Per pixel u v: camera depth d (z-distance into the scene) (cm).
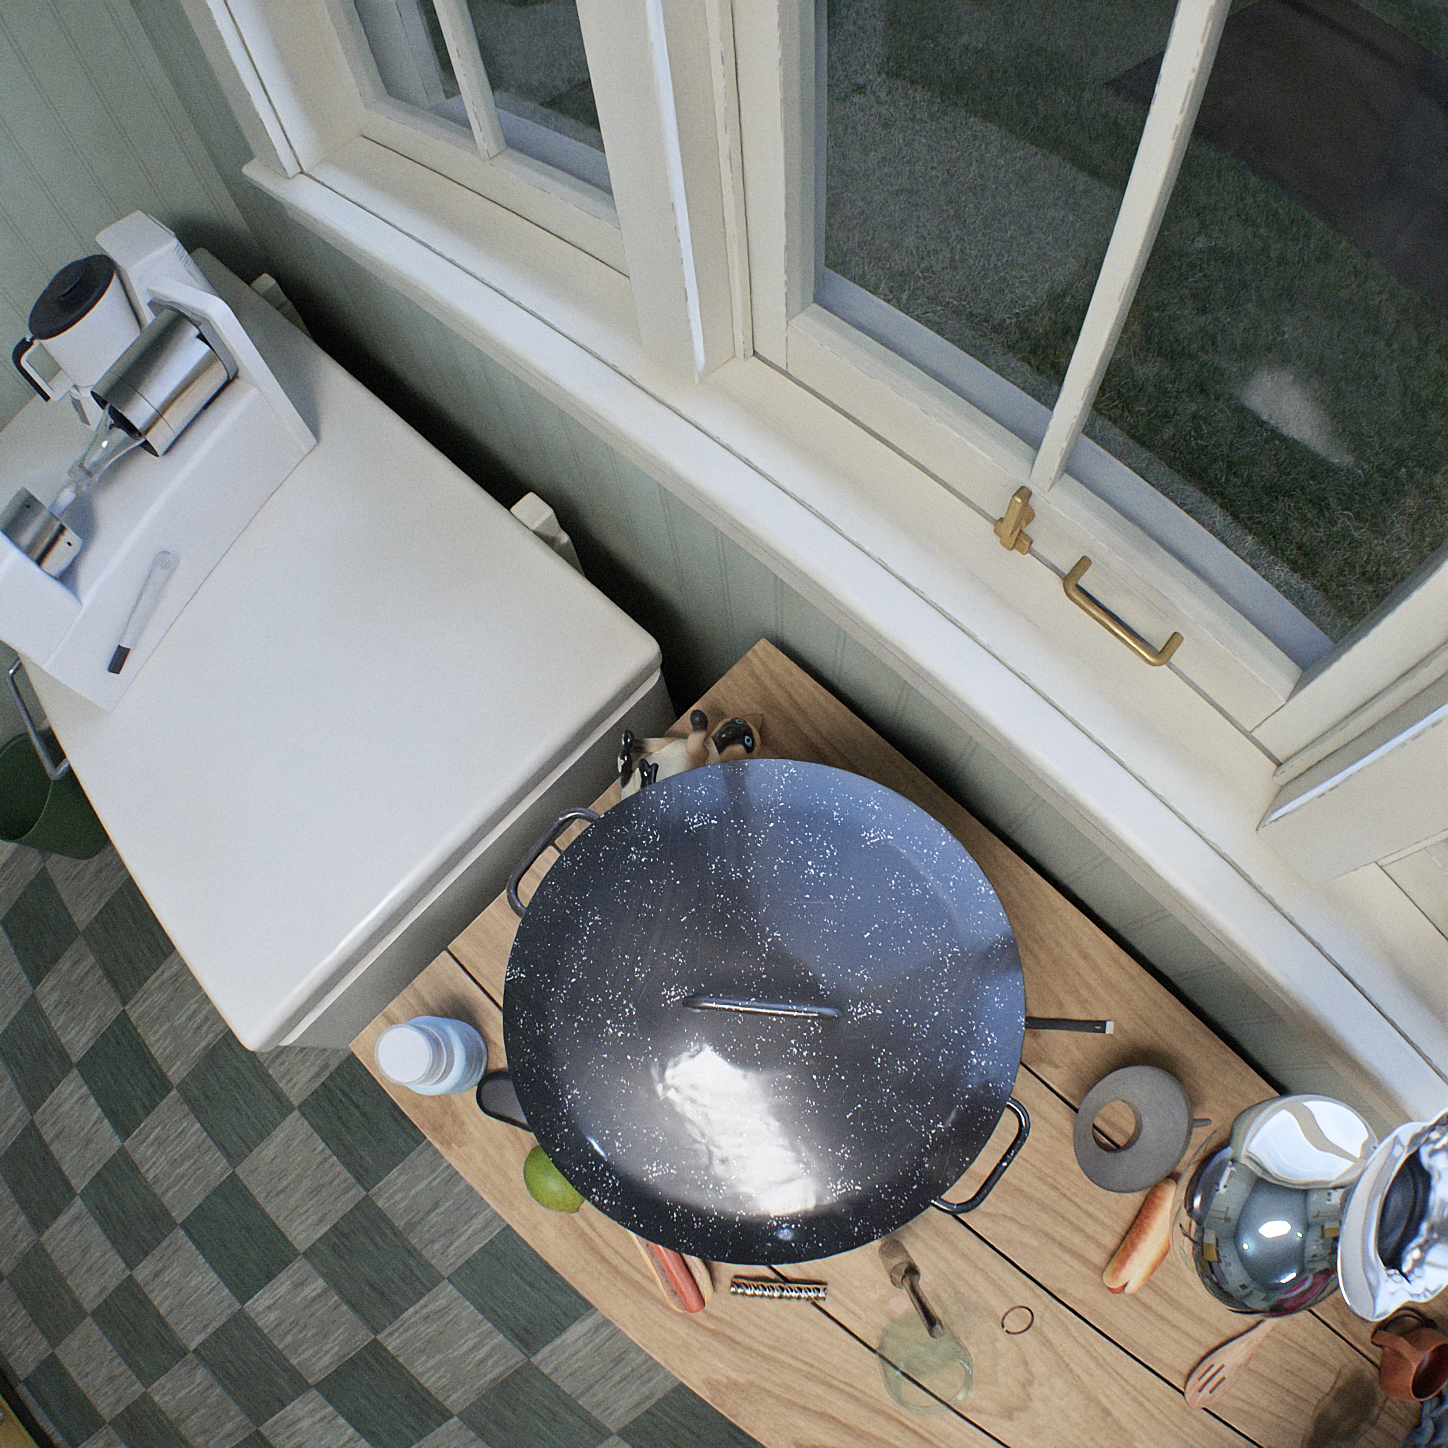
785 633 100.4
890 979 59.2
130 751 98.3
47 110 92.9
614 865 64.1
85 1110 165.5
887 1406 69.5
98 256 101.0
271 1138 163.3
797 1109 56.4
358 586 103.3
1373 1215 29.3
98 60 93.4
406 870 91.3
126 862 93.7
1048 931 85.0
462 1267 153.2
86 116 99.8
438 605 101.6
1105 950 83.8
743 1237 55.3
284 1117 164.9
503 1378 144.3
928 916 61.2
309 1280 152.2
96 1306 147.8
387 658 99.8
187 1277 151.7
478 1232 155.7
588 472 108.9
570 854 66.1
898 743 99.1
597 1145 57.5
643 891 62.9
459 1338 147.6
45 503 114.3
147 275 100.9
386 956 97.3
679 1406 141.1
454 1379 144.3
